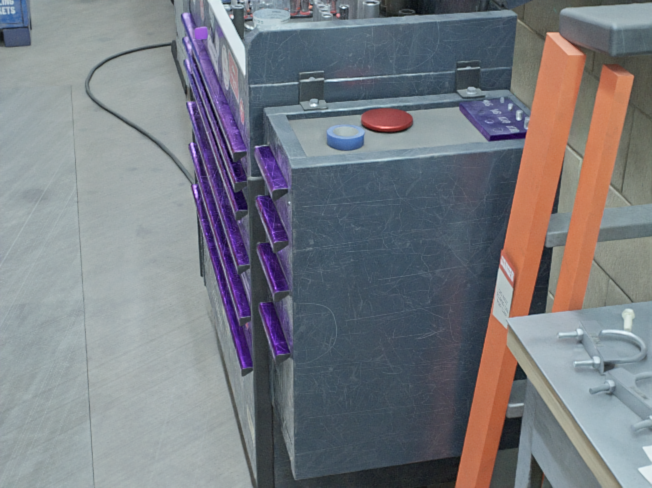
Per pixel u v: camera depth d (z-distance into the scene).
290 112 1.687
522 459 1.497
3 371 2.797
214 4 2.085
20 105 4.471
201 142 2.381
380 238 1.589
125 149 4.074
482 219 1.613
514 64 2.843
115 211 3.614
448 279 1.650
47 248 3.384
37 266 3.283
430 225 1.598
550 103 1.387
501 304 1.578
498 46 1.757
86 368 2.811
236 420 2.622
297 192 1.524
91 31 5.369
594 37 1.290
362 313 1.644
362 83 1.733
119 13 5.646
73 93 4.598
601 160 1.331
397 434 1.770
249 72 1.684
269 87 1.701
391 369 1.706
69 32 5.353
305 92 1.710
